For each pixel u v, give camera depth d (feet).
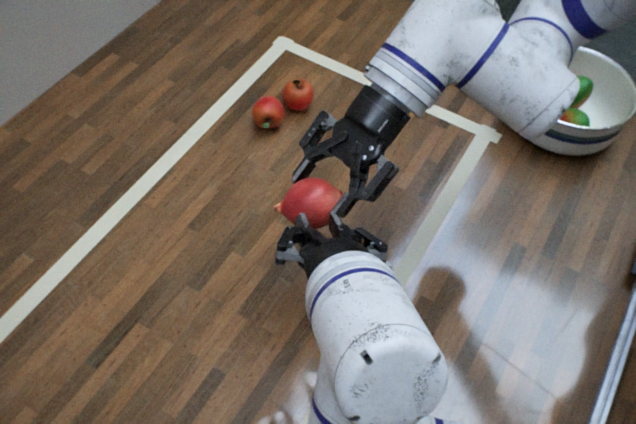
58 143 4.219
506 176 4.282
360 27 5.105
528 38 2.902
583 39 3.030
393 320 1.956
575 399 3.401
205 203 4.006
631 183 4.312
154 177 4.101
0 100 4.175
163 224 3.895
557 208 4.149
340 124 3.070
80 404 3.230
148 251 3.777
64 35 4.412
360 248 2.482
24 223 3.840
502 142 4.462
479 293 3.744
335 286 2.181
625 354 3.495
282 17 5.120
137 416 3.212
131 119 4.382
